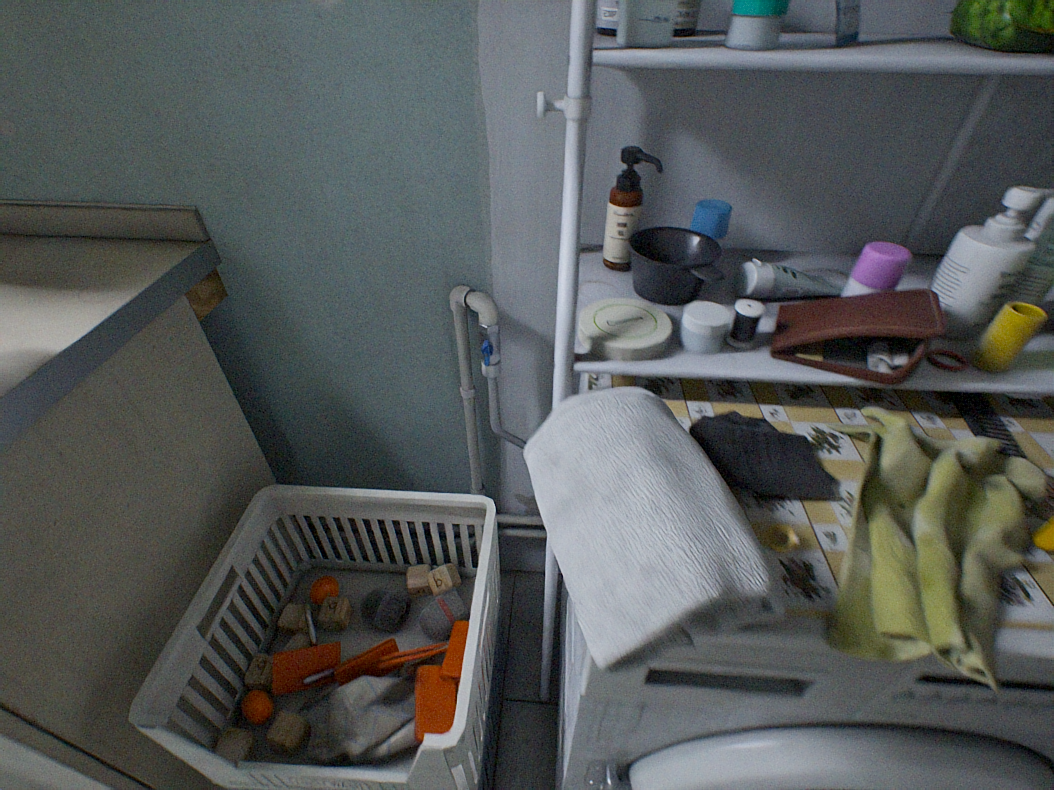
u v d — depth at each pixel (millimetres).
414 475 1111
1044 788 463
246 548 824
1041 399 549
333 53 611
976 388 493
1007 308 477
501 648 1078
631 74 605
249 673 830
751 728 494
